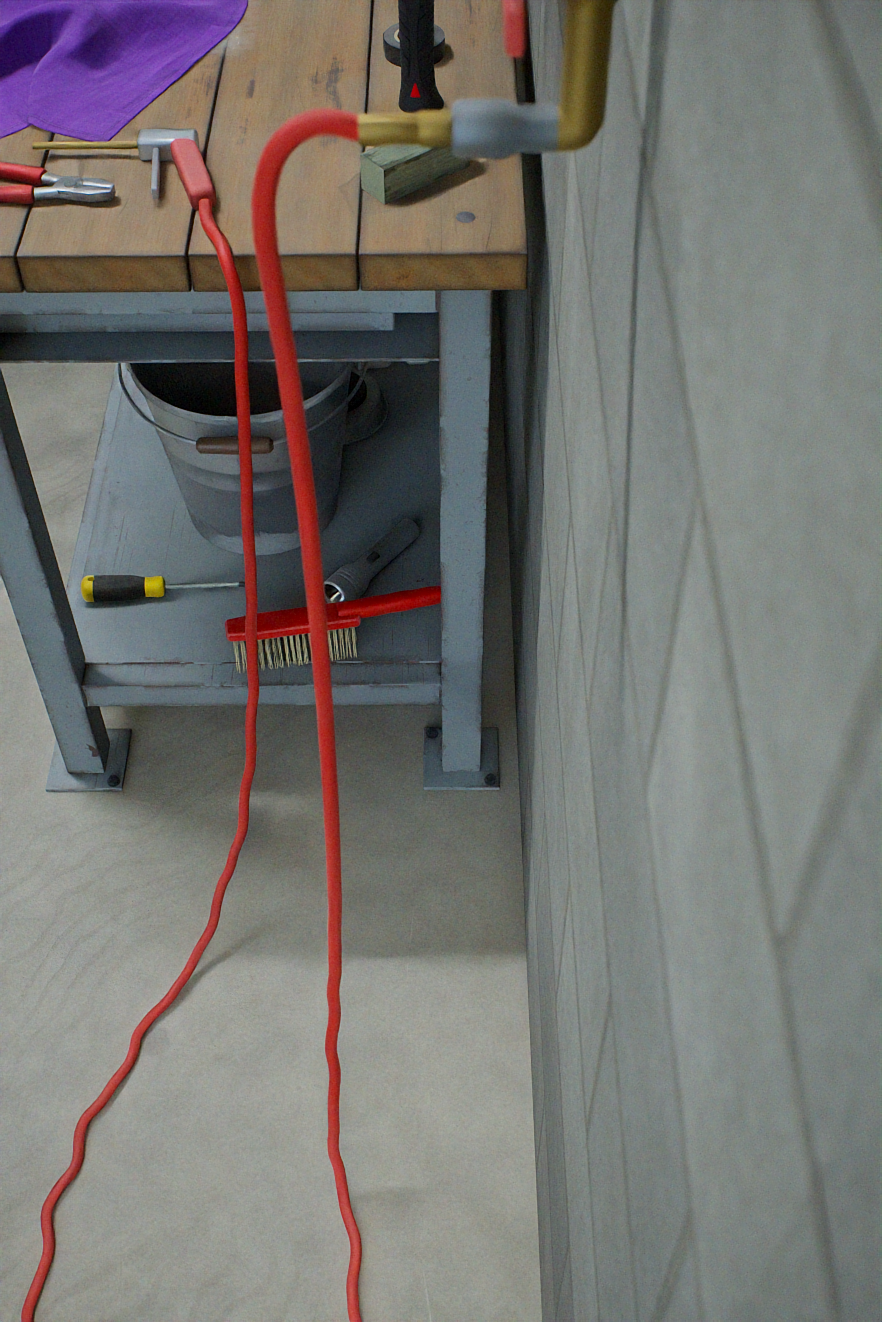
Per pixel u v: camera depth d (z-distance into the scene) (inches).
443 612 66.81
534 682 62.32
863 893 13.21
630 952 30.04
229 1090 65.38
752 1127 18.07
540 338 57.45
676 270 23.70
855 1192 13.51
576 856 42.46
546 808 55.15
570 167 43.49
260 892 71.90
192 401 77.28
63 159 54.97
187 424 68.70
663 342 25.15
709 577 20.86
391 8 62.34
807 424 15.18
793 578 15.82
